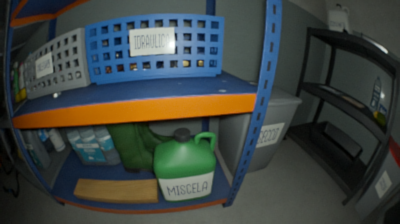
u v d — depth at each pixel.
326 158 0.581
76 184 0.397
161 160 0.342
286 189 0.548
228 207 0.496
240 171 0.372
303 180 0.578
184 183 0.370
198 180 0.378
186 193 0.401
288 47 0.704
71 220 0.274
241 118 0.490
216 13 0.545
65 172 0.428
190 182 0.374
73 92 0.255
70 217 0.286
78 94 0.239
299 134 0.823
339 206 0.337
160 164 0.336
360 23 0.288
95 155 0.492
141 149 0.494
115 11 0.433
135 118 0.225
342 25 0.403
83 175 0.454
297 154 0.774
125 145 0.452
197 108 0.245
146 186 0.442
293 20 0.622
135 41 0.279
